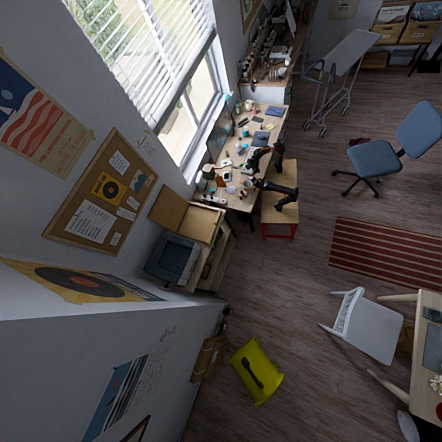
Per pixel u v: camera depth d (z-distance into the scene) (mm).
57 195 1000
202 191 2205
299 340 2112
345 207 2522
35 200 923
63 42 865
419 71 3006
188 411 2016
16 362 438
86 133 1047
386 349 1587
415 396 1258
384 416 1767
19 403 467
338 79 3331
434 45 2908
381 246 2265
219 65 2154
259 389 1725
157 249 1664
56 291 652
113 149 1202
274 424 1909
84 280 915
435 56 2877
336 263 2303
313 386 1949
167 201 1766
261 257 2523
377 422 1763
